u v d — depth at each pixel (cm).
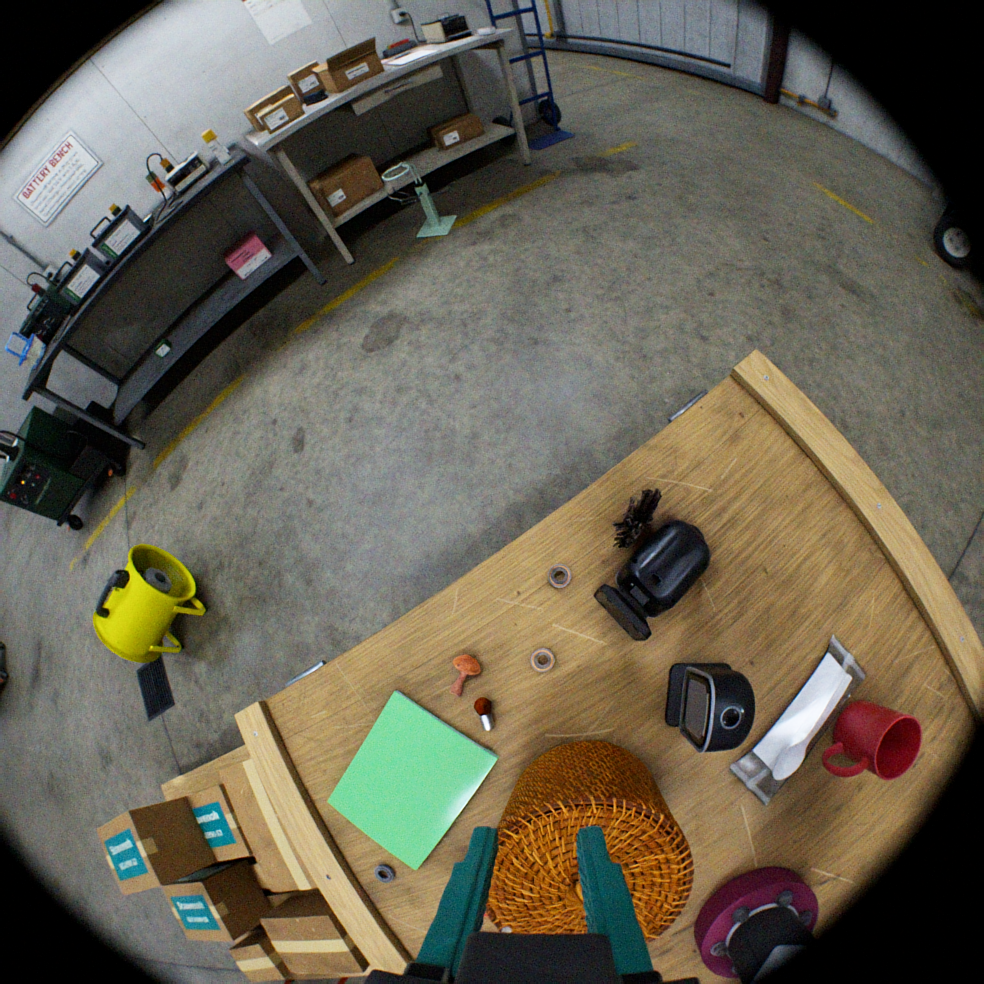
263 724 53.4
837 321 115.9
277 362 197.4
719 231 147.9
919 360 97.1
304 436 171.6
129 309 195.0
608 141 197.5
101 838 68.7
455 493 140.9
